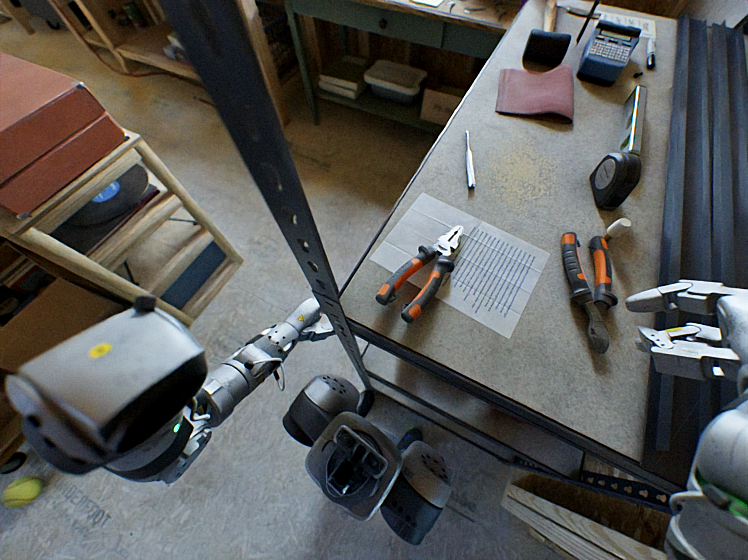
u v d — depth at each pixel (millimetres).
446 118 1608
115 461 217
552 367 383
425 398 758
